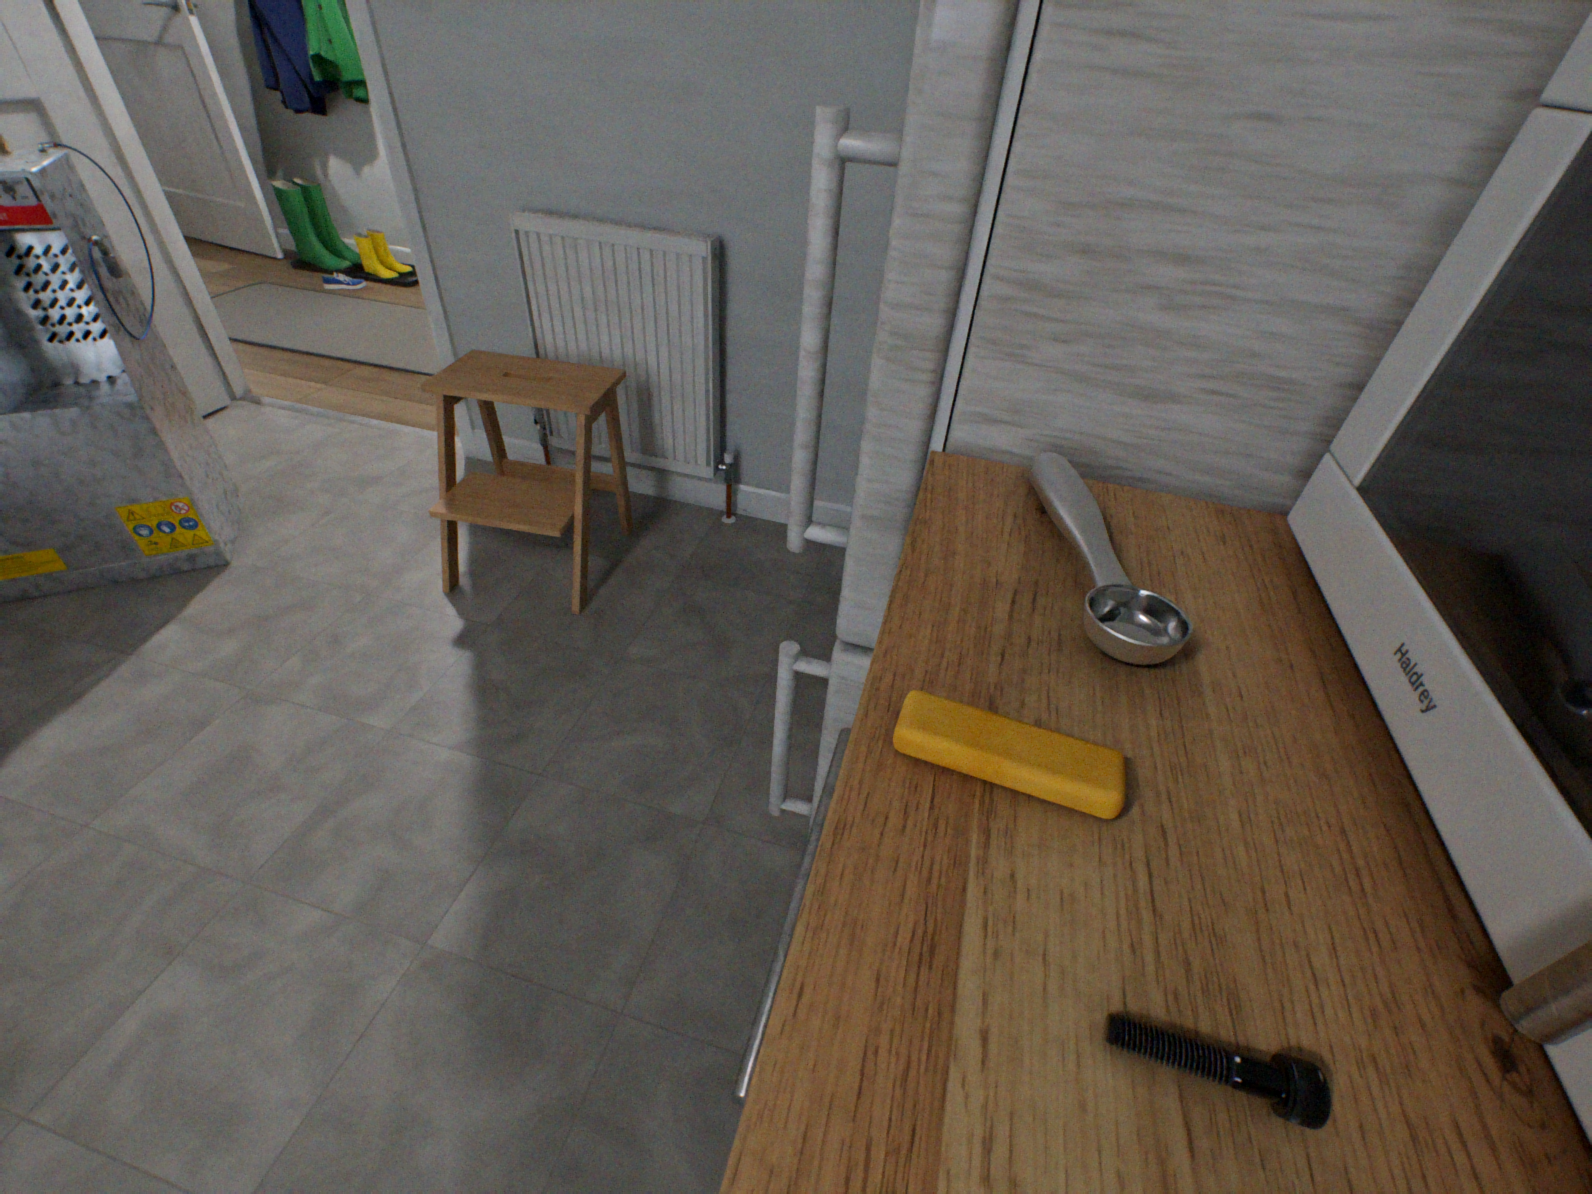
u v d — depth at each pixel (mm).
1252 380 433
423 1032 995
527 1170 886
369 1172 875
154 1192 848
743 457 1964
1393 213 368
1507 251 286
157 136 3464
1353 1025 217
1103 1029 211
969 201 419
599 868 1199
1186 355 435
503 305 1882
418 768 1329
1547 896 208
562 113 1557
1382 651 305
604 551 1886
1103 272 420
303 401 2437
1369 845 267
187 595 1653
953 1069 201
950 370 492
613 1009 1033
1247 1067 195
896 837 257
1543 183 274
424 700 1456
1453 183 355
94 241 1396
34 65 1725
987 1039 207
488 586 1746
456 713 1435
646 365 1783
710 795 1324
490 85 1562
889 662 326
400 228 3524
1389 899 250
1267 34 341
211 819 1223
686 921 1139
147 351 1576
